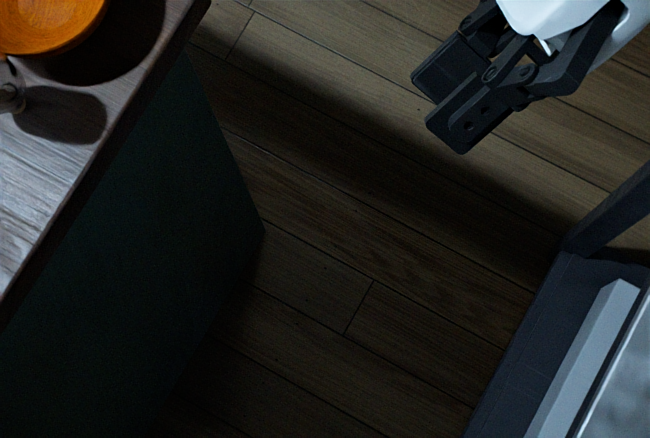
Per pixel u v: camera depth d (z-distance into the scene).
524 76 0.501
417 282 1.640
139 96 0.760
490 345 1.615
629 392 0.735
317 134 1.698
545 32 0.491
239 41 1.738
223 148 1.142
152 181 0.962
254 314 1.636
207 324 1.606
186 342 1.523
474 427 1.454
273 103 1.712
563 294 1.480
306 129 1.701
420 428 1.590
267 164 1.689
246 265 1.653
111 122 0.746
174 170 1.010
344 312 1.632
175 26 0.761
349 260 1.651
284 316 1.634
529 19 0.492
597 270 1.486
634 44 1.717
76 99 0.750
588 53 0.487
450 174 1.677
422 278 1.641
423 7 1.742
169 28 0.761
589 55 0.488
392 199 1.671
